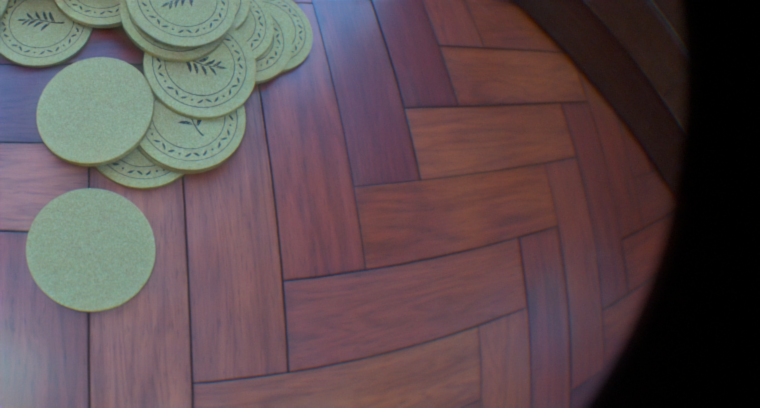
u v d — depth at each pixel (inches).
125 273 15.22
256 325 14.58
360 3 21.03
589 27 17.78
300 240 15.96
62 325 14.55
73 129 17.27
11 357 13.96
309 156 17.46
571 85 19.34
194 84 17.70
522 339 13.40
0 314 14.63
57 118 17.59
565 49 19.81
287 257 15.68
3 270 15.34
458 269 15.16
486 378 12.85
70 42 19.29
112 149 16.65
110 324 14.61
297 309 14.80
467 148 17.61
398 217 16.27
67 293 14.85
